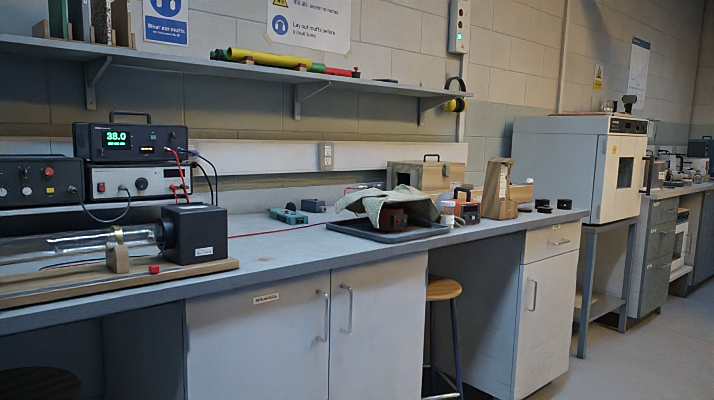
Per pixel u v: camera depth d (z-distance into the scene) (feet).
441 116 8.733
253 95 6.252
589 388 8.064
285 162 6.498
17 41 3.903
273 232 5.182
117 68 5.172
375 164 7.584
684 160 15.275
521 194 7.956
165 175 4.551
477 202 5.925
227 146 5.926
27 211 3.851
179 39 5.546
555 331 7.476
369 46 7.427
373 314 4.787
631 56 13.846
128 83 5.261
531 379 7.149
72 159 4.039
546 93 11.031
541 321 7.133
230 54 5.336
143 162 4.869
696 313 11.756
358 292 4.616
